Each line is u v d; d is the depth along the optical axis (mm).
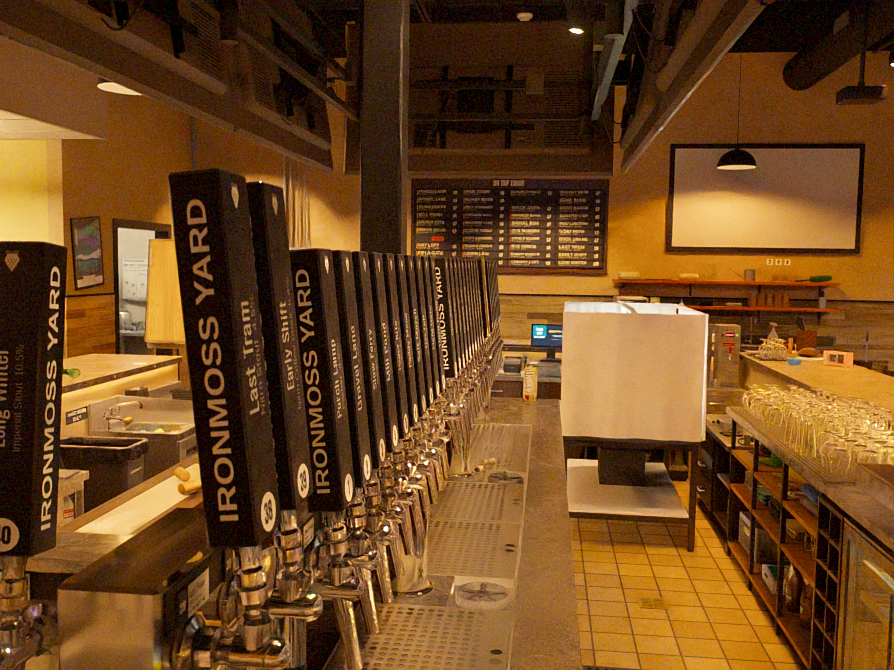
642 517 5463
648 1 9858
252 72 3824
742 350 7577
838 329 10062
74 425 5146
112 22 2558
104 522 1559
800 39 9874
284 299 741
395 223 2605
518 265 10410
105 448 4733
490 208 10408
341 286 982
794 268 10080
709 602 4626
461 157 5276
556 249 10363
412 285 1474
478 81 5162
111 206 8810
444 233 10495
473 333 2544
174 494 1752
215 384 626
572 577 2142
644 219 10239
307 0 9907
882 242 9942
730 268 10166
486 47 5287
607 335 5373
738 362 7308
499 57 5275
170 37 2970
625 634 4208
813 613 3545
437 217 10491
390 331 1269
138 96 9327
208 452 631
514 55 5265
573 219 10289
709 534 5806
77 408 5175
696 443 5369
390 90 2575
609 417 5400
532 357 7825
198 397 629
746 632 4252
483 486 2894
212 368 626
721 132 10057
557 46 5237
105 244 8710
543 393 7303
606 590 4775
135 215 9326
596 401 5421
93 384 5274
